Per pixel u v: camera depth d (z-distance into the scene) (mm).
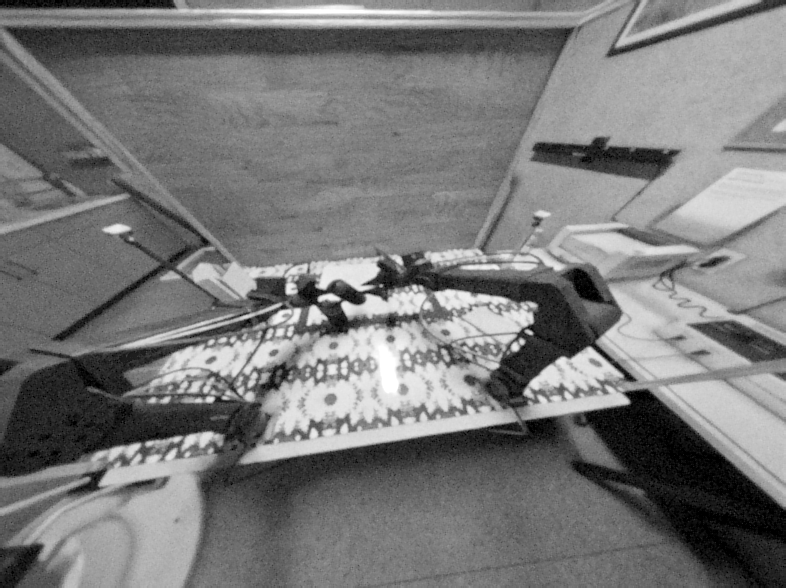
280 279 425
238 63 461
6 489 884
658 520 759
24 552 485
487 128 631
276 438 434
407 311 725
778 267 640
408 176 726
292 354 598
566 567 684
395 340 627
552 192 1370
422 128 609
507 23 451
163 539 730
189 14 393
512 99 578
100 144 1671
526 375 341
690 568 675
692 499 525
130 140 549
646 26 841
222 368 569
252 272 966
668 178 844
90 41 413
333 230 884
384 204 808
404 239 981
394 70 501
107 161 1797
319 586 670
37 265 1431
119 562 668
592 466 794
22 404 143
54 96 1443
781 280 638
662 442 942
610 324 218
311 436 435
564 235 982
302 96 519
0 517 818
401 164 689
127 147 561
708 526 744
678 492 550
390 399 489
